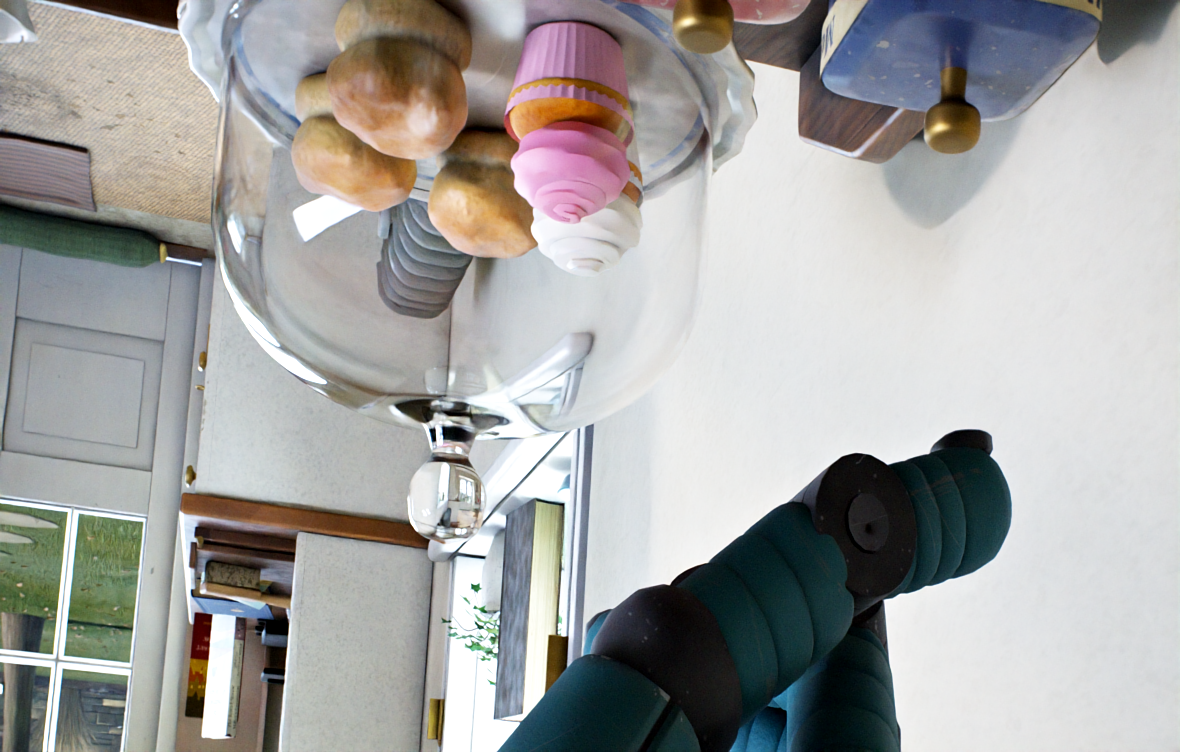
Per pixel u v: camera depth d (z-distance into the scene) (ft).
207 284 14.849
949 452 0.644
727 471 3.739
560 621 7.180
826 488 0.609
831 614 0.600
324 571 8.827
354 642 8.826
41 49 11.127
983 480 0.638
